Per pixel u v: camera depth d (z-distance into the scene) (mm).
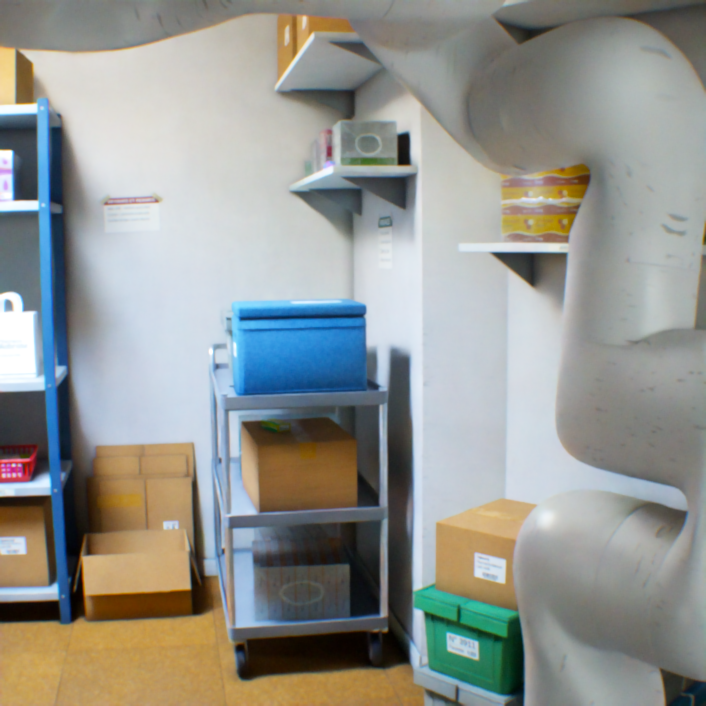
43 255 3208
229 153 3726
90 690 2830
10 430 3687
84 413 3731
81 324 3694
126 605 3402
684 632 516
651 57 530
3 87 3201
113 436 3760
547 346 2666
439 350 2818
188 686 2876
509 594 2331
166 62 3646
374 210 3428
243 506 3047
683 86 540
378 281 3399
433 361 2827
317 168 3286
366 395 2900
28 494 3281
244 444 3199
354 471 2968
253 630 2915
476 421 2809
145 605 3417
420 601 2469
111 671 2970
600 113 539
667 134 544
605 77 531
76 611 3473
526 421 2736
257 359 2852
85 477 3757
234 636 2907
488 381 2787
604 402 570
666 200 563
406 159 2946
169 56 3646
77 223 3652
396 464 3207
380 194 2957
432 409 2843
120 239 3687
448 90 647
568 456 2646
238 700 2786
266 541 3268
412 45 620
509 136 607
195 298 3762
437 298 2804
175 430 3801
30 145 3589
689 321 586
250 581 3379
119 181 3664
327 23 2910
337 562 3046
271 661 3064
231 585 2893
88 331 3702
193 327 3772
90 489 3728
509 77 590
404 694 2819
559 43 548
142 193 3684
